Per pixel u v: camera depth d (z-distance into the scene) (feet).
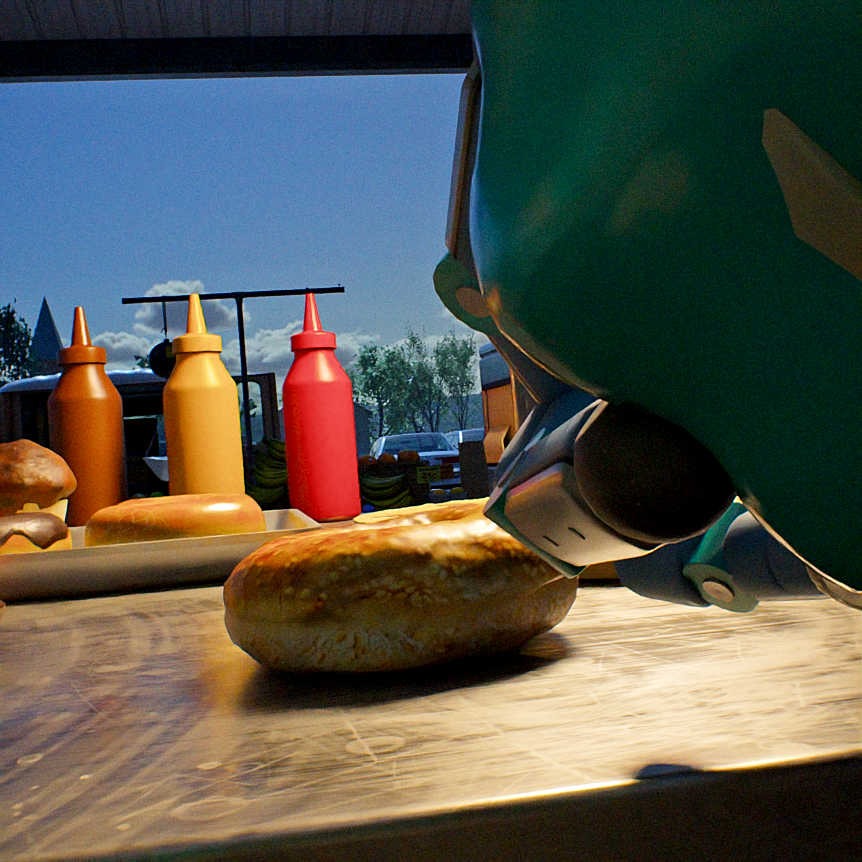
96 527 1.690
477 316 0.507
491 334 0.515
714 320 0.275
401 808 0.510
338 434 3.036
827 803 0.534
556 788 0.522
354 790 0.543
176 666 0.936
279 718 0.712
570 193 0.276
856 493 0.283
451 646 0.802
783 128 0.238
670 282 0.273
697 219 0.262
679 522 0.320
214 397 2.884
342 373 3.085
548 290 0.290
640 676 0.753
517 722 0.654
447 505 1.835
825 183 0.237
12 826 0.525
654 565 0.606
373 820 0.501
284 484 14.406
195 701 0.785
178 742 0.668
